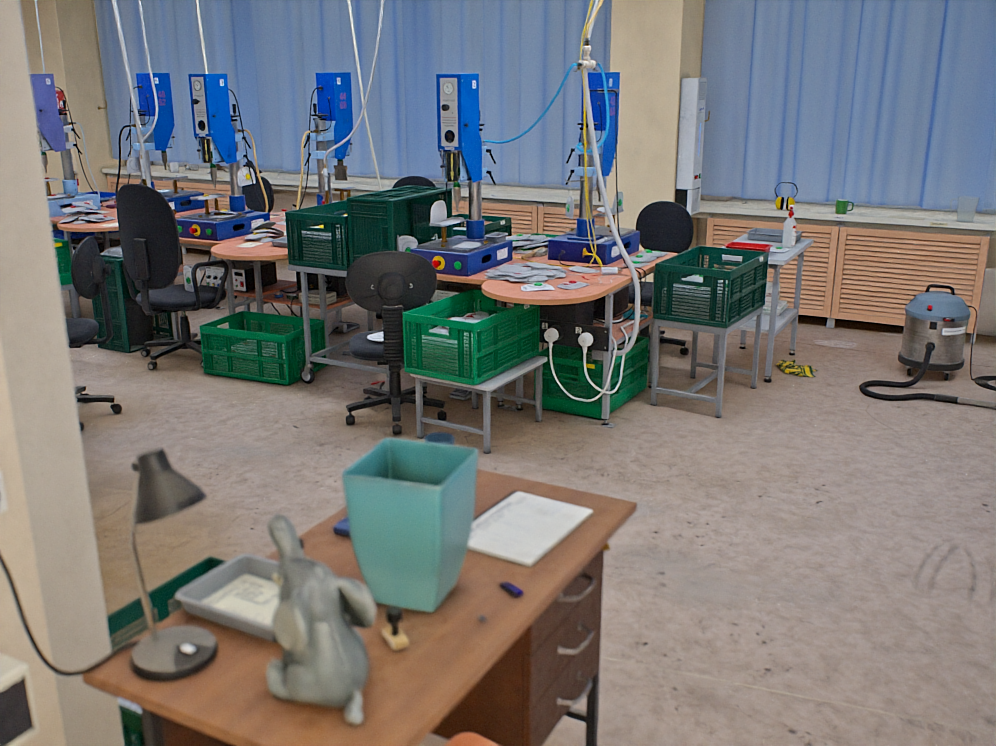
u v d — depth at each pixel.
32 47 9.359
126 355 6.222
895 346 6.308
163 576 3.523
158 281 5.731
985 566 3.555
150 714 1.748
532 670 2.018
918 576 3.489
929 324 5.505
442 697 1.618
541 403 4.997
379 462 1.942
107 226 6.473
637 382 5.375
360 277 4.627
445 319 4.467
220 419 5.084
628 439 4.777
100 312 6.308
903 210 6.673
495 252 5.087
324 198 6.084
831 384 5.572
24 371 1.582
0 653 1.617
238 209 6.211
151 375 5.816
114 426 4.995
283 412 5.181
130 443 4.768
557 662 2.137
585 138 4.871
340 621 1.587
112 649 2.450
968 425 4.931
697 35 6.687
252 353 5.644
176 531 3.863
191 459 4.569
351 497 1.803
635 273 4.838
